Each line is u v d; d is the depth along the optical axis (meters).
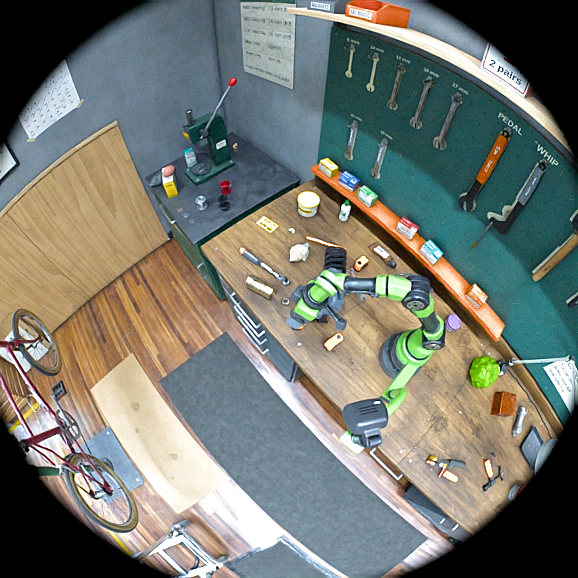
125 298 2.069
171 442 1.578
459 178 0.768
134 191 1.722
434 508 0.954
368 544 1.215
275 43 0.963
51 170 1.106
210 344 1.923
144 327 1.963
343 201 1.355
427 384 0.946
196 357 1.873
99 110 1.100
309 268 1.173
